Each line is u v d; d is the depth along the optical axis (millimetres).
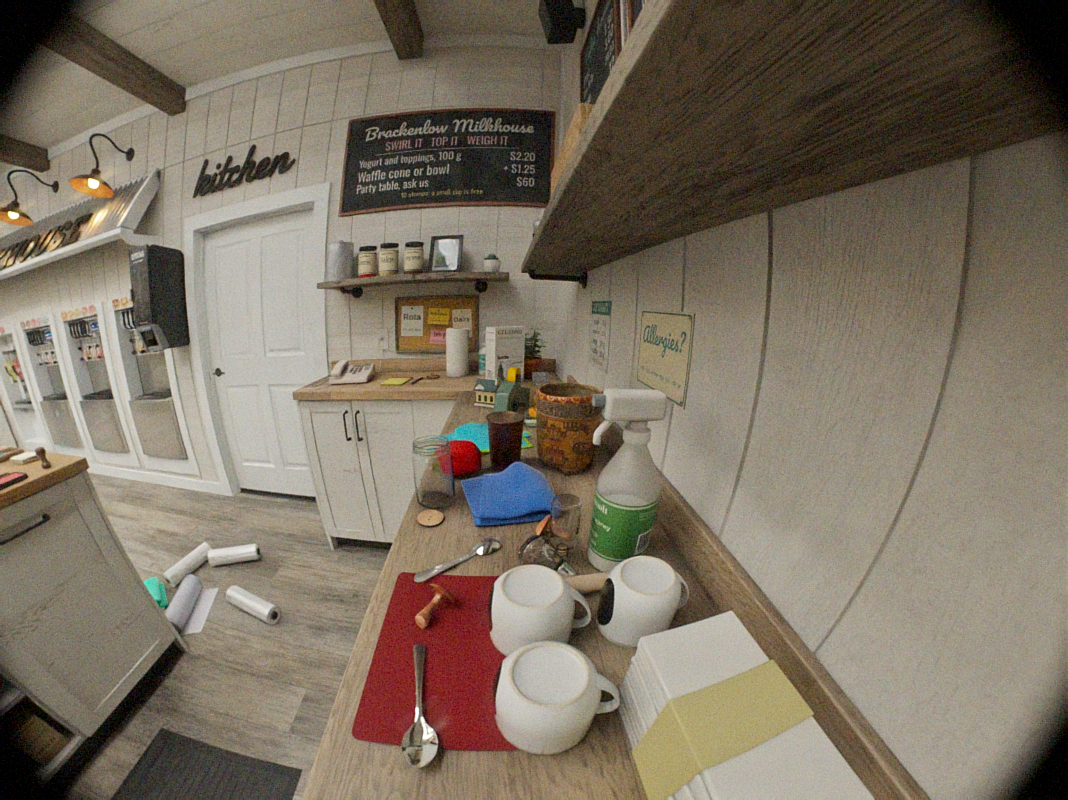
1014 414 80
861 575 170
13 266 847
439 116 1349
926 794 68
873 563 164
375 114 1301
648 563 342
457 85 1298
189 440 1709
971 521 98
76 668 354
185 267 1370
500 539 495
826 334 224
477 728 209
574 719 177
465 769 173
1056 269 55
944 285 113
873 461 176
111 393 1581
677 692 160
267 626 1005
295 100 1186
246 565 1303
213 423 1708
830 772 86
